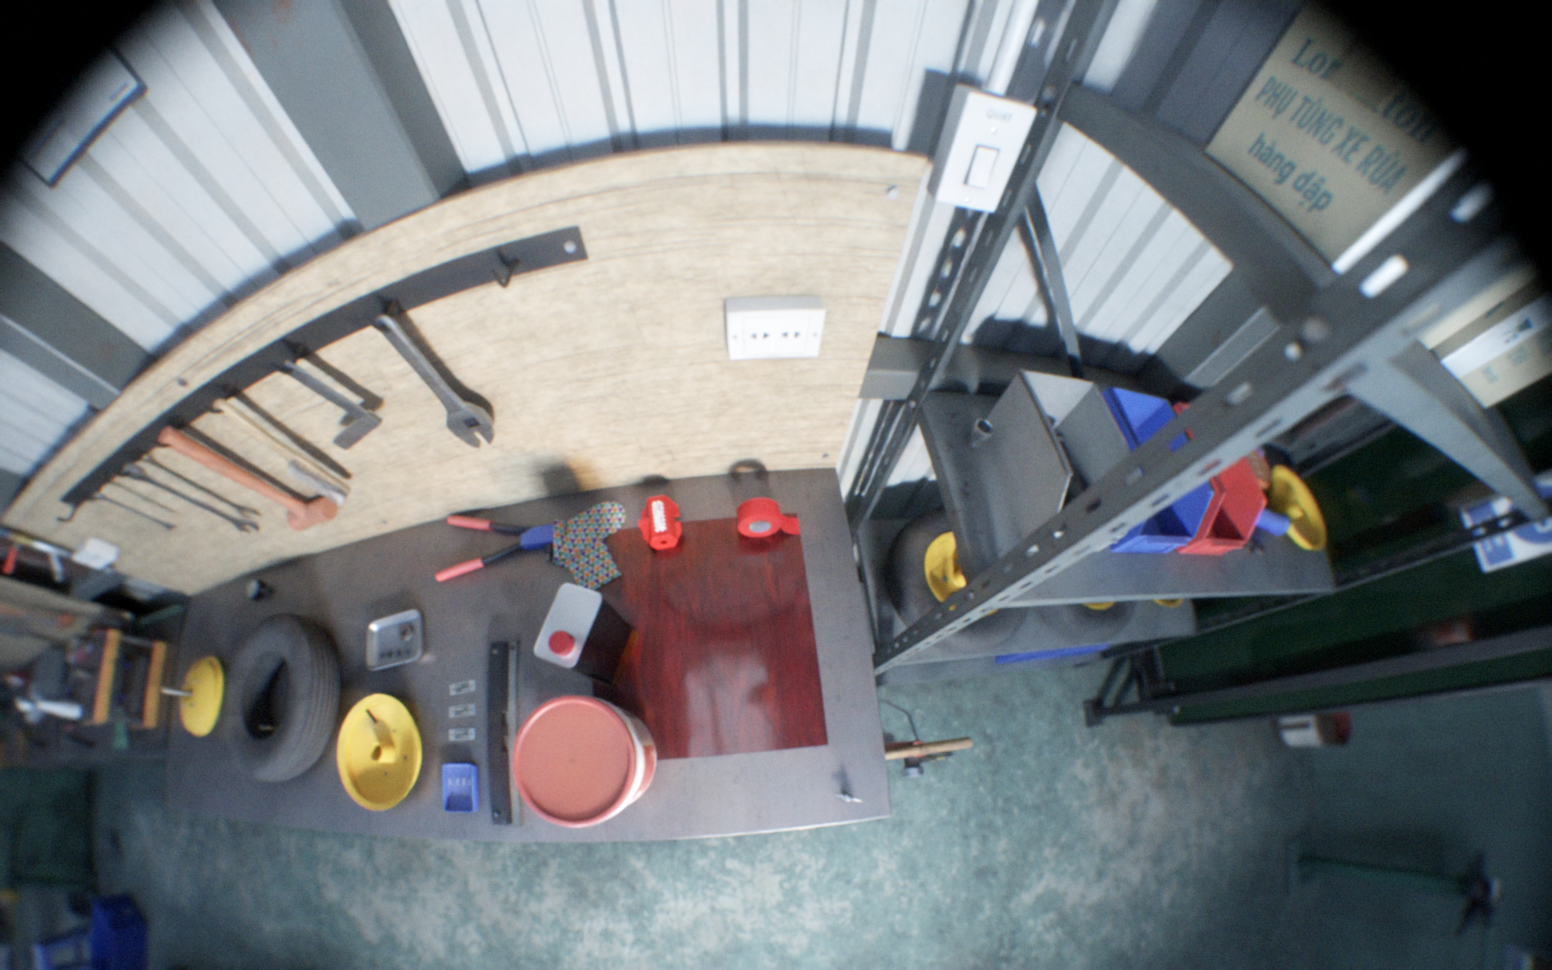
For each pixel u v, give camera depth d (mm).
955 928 1353
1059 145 248
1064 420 537
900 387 591
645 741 620
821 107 252
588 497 773
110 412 238
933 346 497
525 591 734
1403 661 386
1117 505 269
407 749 673
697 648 708
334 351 345
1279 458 597
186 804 636
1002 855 1406
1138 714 1505
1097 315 480
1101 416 461
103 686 566
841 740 675
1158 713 1188
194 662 717
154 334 246
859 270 376
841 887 1399
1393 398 89
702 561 740
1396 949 725
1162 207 283
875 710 685
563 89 210
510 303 368
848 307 429
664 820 652
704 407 597
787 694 691
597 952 1350
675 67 208
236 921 1297
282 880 1363
